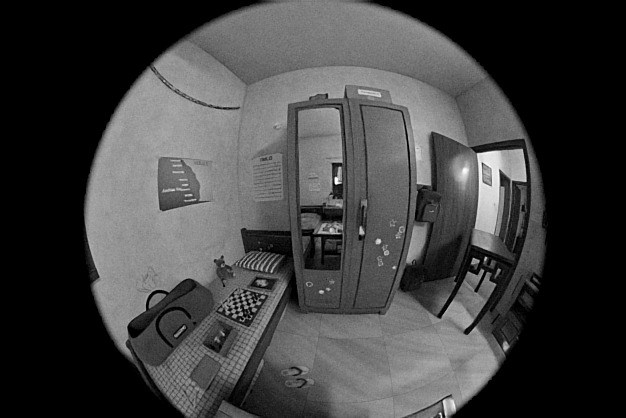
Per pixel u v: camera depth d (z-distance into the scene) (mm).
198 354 288
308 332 956
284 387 424
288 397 344
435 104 727
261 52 460
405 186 710
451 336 475
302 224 885
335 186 785
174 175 594
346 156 723
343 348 770
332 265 937
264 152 1330
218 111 820
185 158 660
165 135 375
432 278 1322
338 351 747
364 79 855
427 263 1285
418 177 1137
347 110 626
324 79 937
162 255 522
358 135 672
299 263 979
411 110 886
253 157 1363
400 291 1337
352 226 841
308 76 939
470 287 879
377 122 620
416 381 276
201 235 960
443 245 1180
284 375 522
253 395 301
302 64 800
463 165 833
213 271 1081
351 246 879
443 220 1108
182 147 591
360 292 978
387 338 777
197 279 854
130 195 222
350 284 962
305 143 733
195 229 887
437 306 907
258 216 1563
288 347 790
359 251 880
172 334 260
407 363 471
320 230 877
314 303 1084
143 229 361
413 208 737
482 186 856
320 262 944
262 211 1536
